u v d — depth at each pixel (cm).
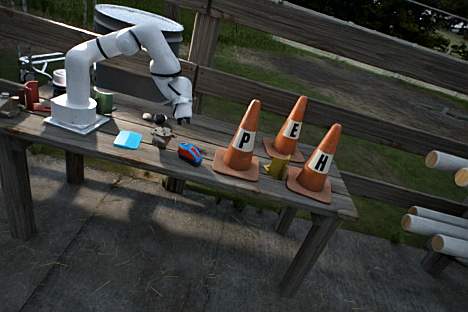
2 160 111.5
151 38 99.6
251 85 150.0
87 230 148.2
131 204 171.7
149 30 98.5
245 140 112.1
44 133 104.8
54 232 142.0
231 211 191.1
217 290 139.8
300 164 139.6
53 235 140.5
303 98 130.7
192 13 974.8
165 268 142.1
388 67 142.2
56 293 118.7
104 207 164.1
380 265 186.7
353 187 179.9
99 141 110.0
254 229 182.7
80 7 580.1
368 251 195.1
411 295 172.1
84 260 134.0
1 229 135.7
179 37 219.7
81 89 107.4
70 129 109.5
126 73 207.6
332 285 162.0
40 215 148.0
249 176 116.0
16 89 157.1
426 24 3407.5
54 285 121.1
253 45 766.2
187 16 841.5
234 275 149.7
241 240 171.7
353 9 3600.2
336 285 162.7
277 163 118.3
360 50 138.8
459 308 173.9
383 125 157.9
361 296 161.0
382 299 163.4
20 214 125.9
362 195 182.7
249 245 170.1
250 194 111.8
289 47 926.5
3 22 139.8
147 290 130.3
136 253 144.7
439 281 189.4
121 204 169.5
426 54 138.4
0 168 113.6
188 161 113.7
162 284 134.7
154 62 105.6
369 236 209.5
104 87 217.3
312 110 155.4
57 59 257.2
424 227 147.8
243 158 115.2
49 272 125.0
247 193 111.6
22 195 122.2
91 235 146.3
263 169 126.0
